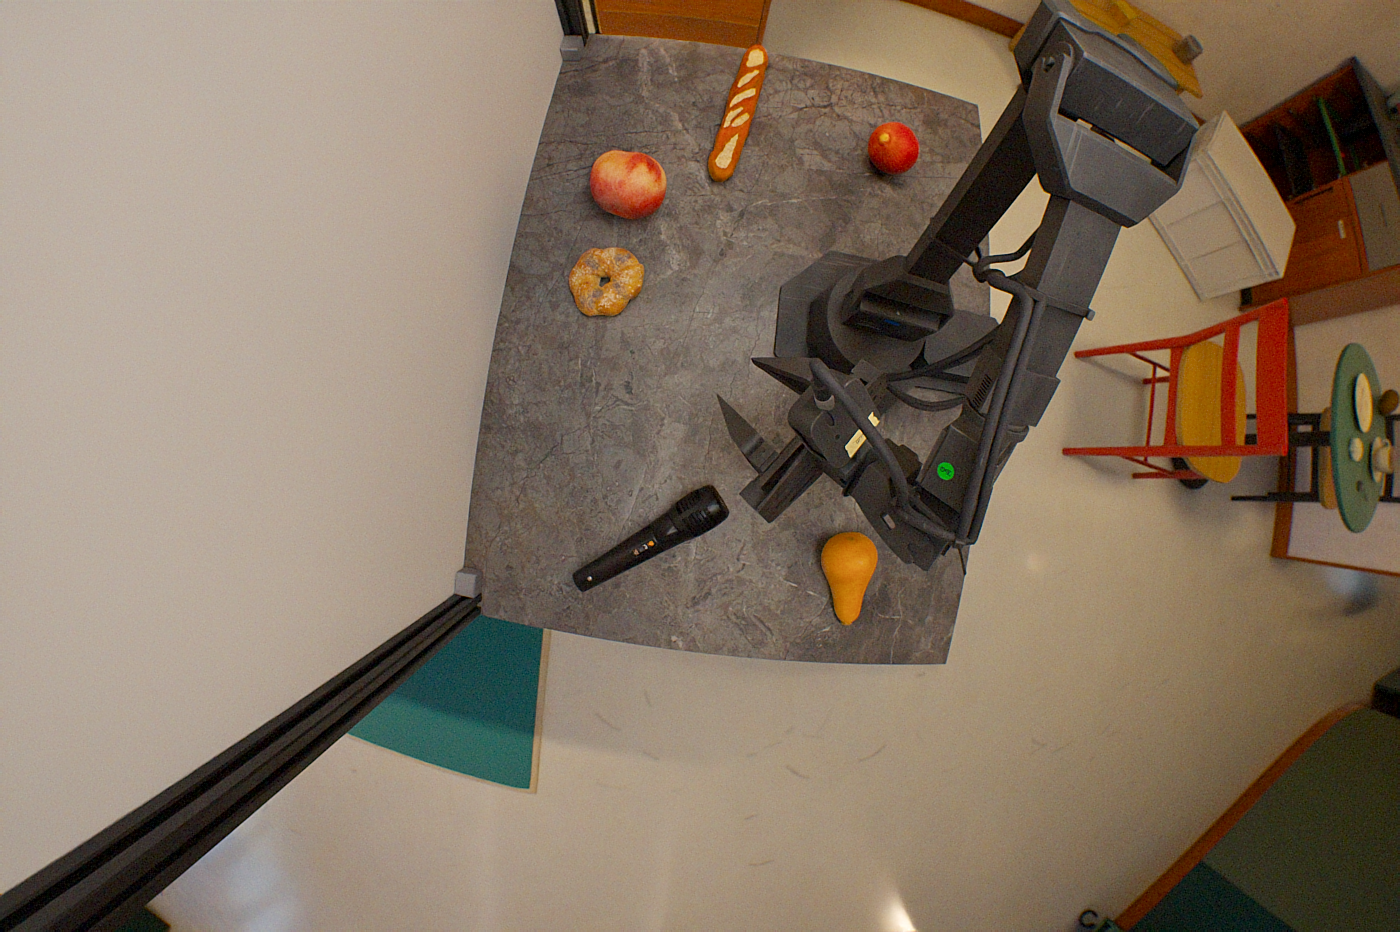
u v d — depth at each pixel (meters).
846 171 0.614
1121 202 0.183
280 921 1.196
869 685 1.321
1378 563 0.739
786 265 0.603
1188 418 0.928
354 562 0.339
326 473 0.300
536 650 1.333
